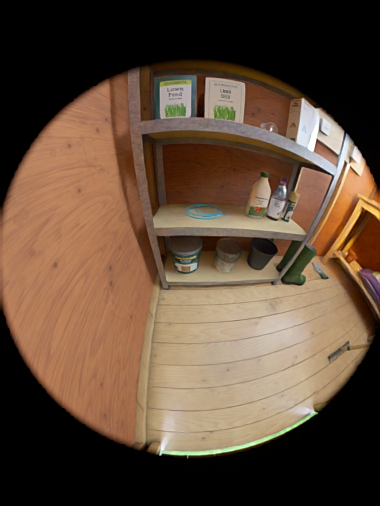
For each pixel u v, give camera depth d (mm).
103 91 96
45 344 85
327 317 551
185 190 661
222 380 405
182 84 169
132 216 457
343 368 252
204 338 567
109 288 309
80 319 182
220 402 326
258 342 530
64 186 134
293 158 430
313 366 353
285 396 285
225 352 508
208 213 574
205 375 428
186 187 649
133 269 482
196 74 184
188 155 519
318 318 564
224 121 213
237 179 608
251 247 751
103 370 202
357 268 623
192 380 410
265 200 489
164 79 149
